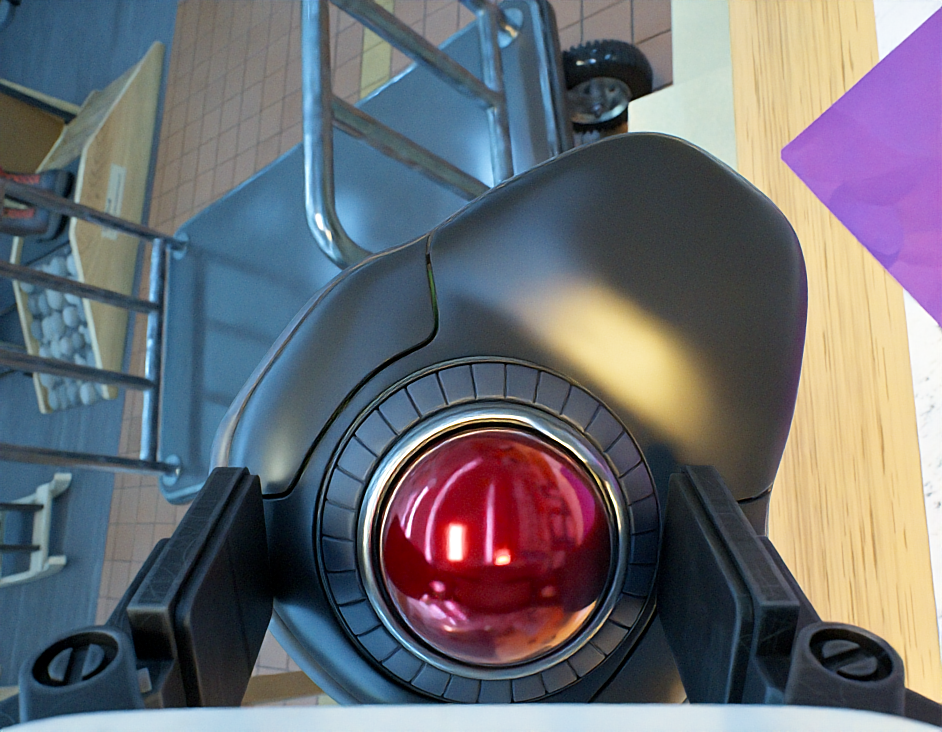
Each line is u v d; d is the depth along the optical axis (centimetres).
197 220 177.7
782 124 36.0
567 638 11.7
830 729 6.5
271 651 176.8
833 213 33.5
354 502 13.1
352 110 85.4
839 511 31.2
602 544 11.7
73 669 9.3
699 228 15.7
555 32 120.1
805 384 33.0
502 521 10.9
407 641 12.5
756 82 37.3
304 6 86.1
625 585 13.2
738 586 10.4
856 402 31.6
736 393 15.4
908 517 29.6
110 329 251.9
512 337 15.4
